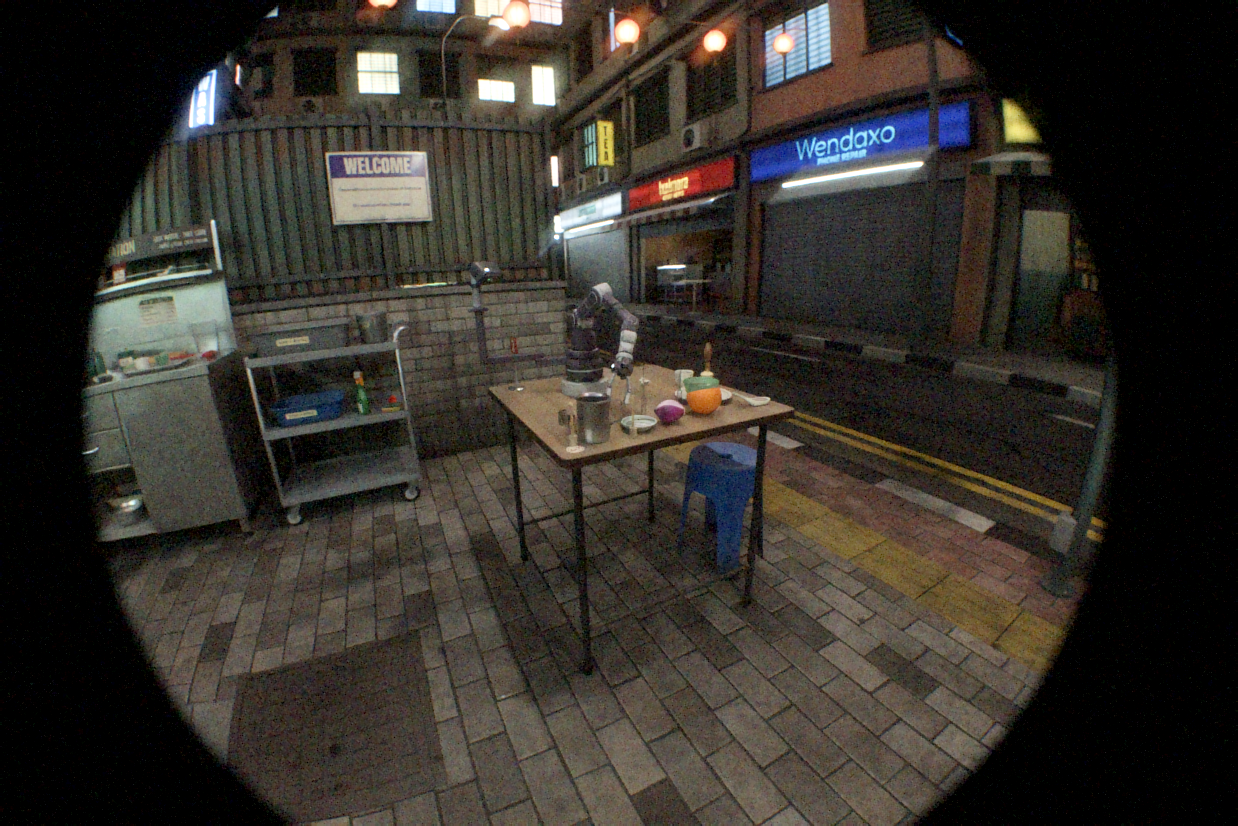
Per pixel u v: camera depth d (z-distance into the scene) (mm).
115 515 1826
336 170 2341
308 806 894
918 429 3153
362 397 2245
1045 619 1320
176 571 1765
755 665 1327
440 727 1152
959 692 1133
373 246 2588
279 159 2247
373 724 1151
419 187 2559
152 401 1697
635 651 1406
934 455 2706
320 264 2493
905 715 1098
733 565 1711
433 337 2780
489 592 1700
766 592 1640
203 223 2169
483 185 2766
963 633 1345
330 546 2007
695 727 1139
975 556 1727
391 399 2453
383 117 2431
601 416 1092
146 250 1921
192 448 1819
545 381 1762
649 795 968
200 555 1898
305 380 2518
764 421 1271
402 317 2670
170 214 2059
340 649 1411
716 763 1037
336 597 1669
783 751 1050
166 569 1769
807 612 1528
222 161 2110
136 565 1766
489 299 2871
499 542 2023
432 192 2649
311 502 2417
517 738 1124
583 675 1324
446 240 2761
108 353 1946
